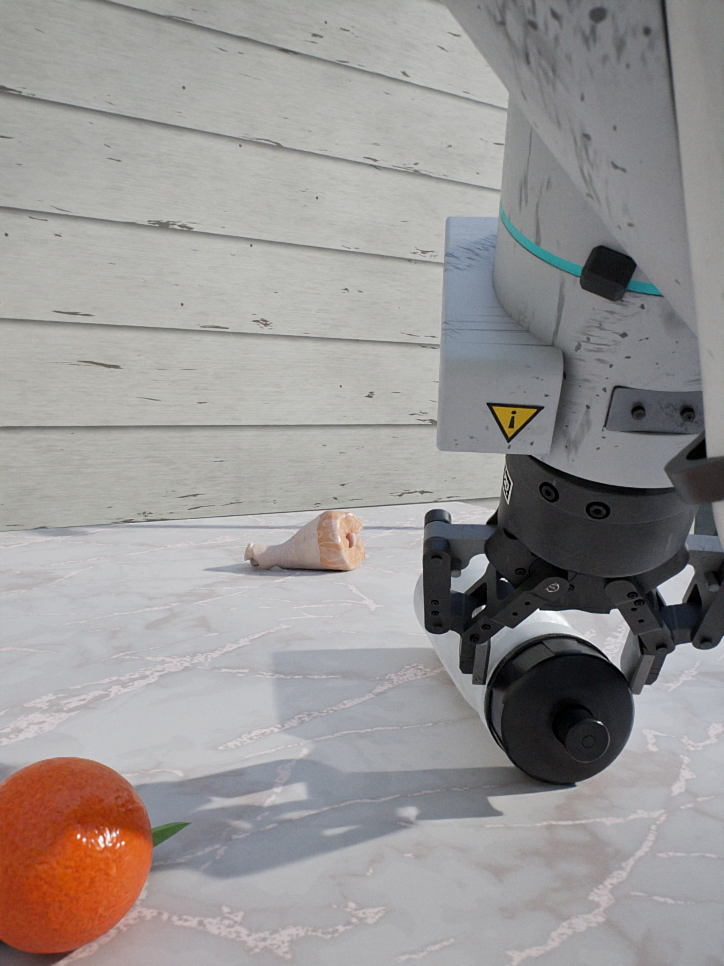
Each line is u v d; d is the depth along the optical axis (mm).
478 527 355
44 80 1061
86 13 1078
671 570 343
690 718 492
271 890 316
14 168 1056
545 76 100
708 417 100
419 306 1424
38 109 1062
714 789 407
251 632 626
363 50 1303
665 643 376
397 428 1432
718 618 360
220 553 891
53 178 1082
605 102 94
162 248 1171
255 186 1235
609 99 93
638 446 250
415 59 1357
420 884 323
